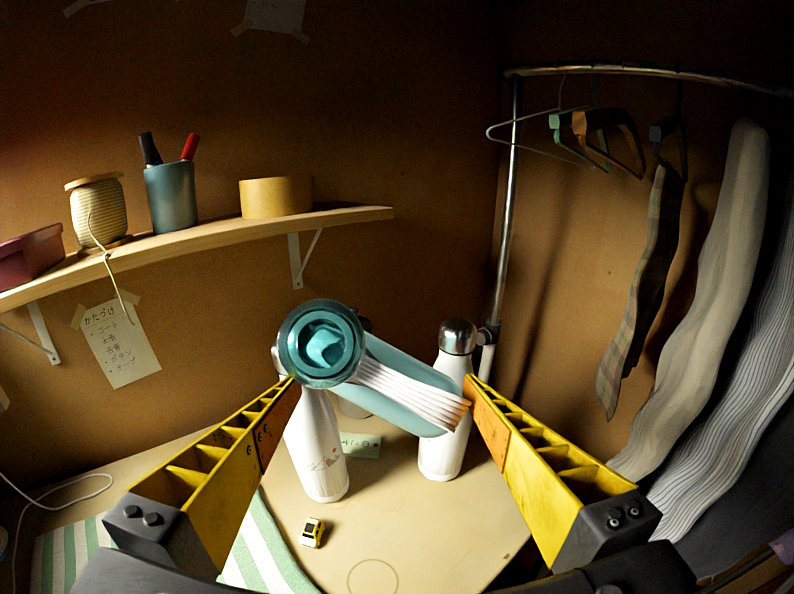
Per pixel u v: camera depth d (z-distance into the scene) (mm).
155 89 257
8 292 116
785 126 223
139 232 322
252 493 86
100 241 224
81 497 239
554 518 67
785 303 158
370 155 551
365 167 555
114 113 229
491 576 268
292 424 289
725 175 196
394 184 616
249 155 401
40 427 232
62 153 192
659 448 248
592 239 693
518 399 1026
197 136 296
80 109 187
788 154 241
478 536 323
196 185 362
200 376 460
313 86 420
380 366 156
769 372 170
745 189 132
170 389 422
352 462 437
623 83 485
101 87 196
